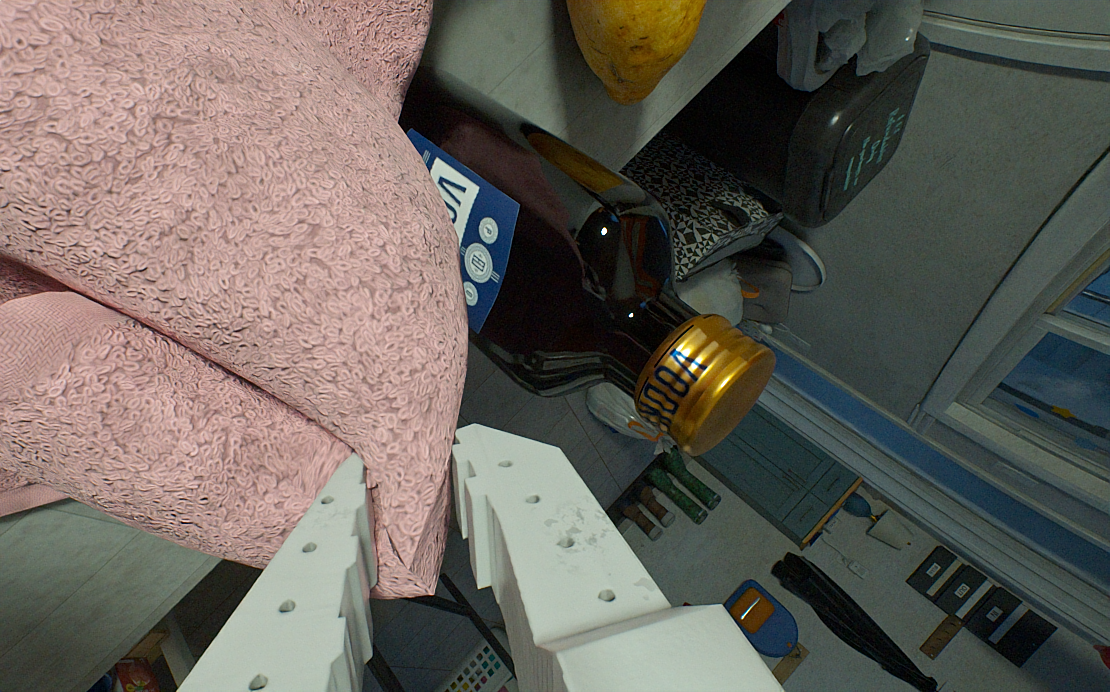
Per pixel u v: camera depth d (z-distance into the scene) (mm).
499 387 2273
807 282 2674
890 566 3734
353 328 98
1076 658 3428
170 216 96
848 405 3932
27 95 92
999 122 1591
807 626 3721
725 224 1659
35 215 96
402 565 109
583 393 2770
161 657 1885
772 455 3938
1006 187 1702
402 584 109
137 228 95
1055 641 3461
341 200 104
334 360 97
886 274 2279
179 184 96
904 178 1902
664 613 70
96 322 106
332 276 99
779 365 4158
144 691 1488
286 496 111
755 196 1788
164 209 95
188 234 96
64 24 95
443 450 100
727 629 62
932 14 1515
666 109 320
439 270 111
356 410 98
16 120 93
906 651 3561
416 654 3203
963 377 2387
